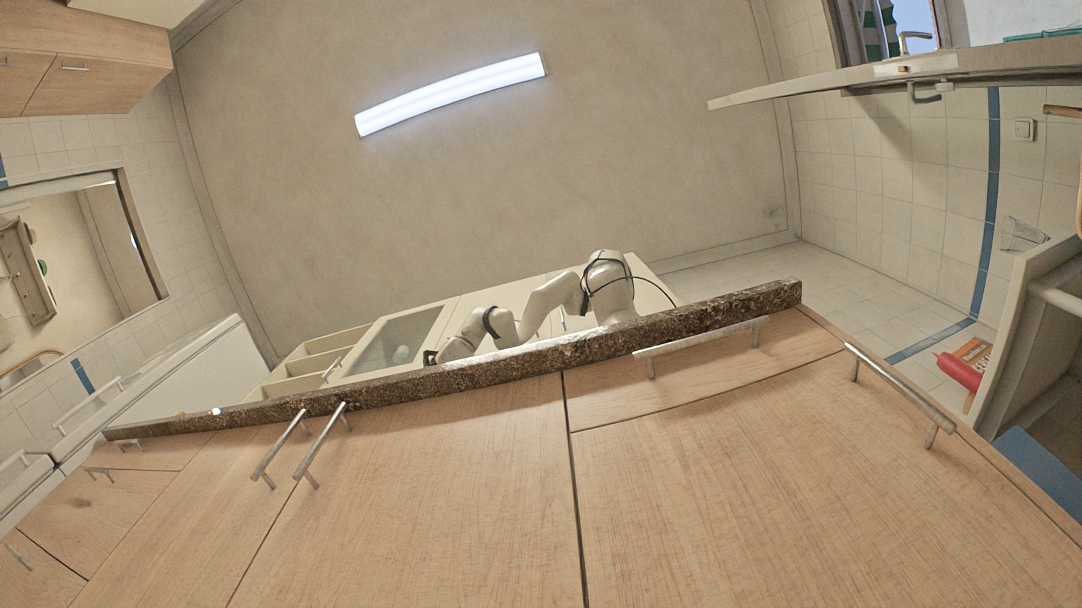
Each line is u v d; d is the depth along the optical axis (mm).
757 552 220
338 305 2489
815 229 2025
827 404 324
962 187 855
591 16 1787
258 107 1925
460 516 342
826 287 1572
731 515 260
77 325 1907
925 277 1175
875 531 185
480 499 360
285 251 2329
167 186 1789
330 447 504
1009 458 274
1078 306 227
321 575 286
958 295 986
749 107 1962
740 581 204
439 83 1895
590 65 1909
